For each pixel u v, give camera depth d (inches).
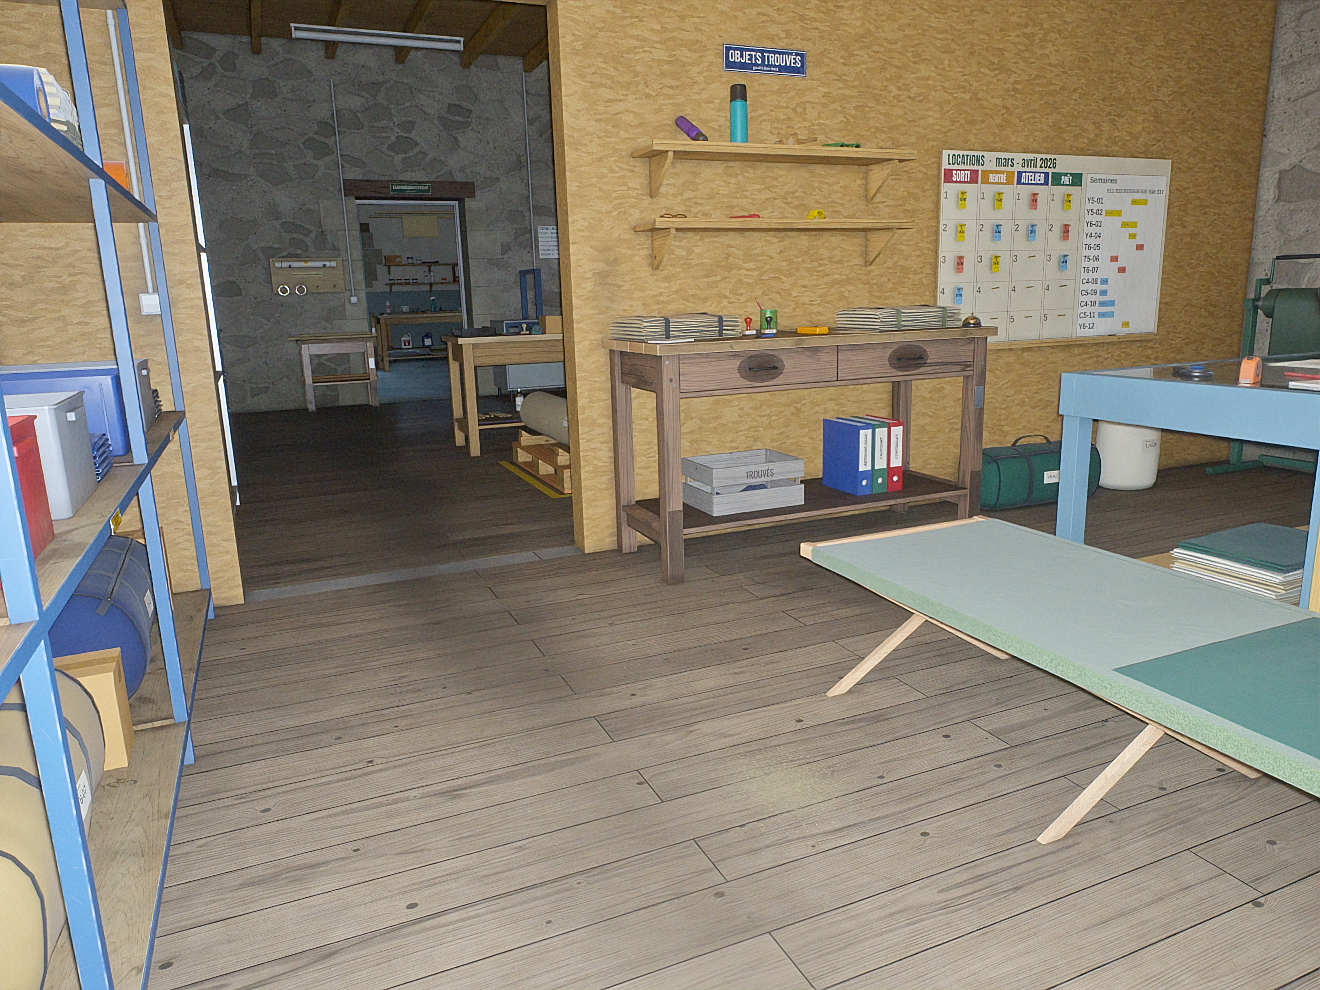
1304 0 199.26
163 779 79.03
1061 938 63.44
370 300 685.89
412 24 337.80
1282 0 203.39
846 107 165.41
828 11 160.42
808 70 160.99
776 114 160.08
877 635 119.37
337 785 86.20
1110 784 76.13
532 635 122.84
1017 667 108.22
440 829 78.58
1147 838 74.48
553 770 87.80
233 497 193.55
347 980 61.43
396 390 459.25
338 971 62.28
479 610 133.24
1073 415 110.74
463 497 208.90
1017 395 194.97
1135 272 201.04
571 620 128.07
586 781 85.65
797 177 164.05
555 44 144.74
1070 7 181.48
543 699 103.11
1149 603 81.85
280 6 323.82
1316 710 60.61
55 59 117.71
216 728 98.51
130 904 62.61
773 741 92.20
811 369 145.83
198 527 129.89
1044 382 197.40
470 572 151.78
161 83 122.81
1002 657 110.67
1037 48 180.10
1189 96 198.90
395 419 348.24
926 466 188.53
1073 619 78.44
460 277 424.66
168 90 123.28
